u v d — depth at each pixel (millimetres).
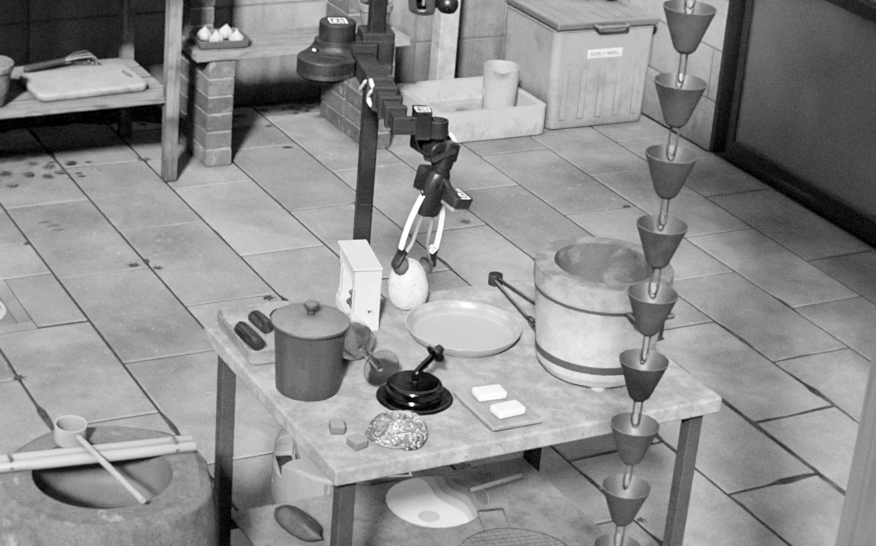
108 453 3598
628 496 2857
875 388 2810
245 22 7192
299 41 6716
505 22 7751
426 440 3542
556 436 3630
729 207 6737
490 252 6180
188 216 6254
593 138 7306
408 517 4146
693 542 4598
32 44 6812
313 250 6076
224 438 3995
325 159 6851
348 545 3522
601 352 3722
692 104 2566
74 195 6347
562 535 4133
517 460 4429
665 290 2727
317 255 6041
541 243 6285
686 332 5730
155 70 7090
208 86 6566
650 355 2773
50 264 5809
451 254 6138
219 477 4029
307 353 3595
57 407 4967
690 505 4764
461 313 4054
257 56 6600
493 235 6316
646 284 2733
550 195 6703
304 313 3639
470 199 3961
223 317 3922
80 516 3415
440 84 7416
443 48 7396
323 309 3668
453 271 6015
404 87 7343
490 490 4290
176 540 3470
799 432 5180
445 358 3869
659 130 7461
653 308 2673
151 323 5483
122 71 6571
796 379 5487
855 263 6351
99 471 3718
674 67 7402
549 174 6898
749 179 7026
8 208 6205
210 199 6407
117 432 3717
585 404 3729
